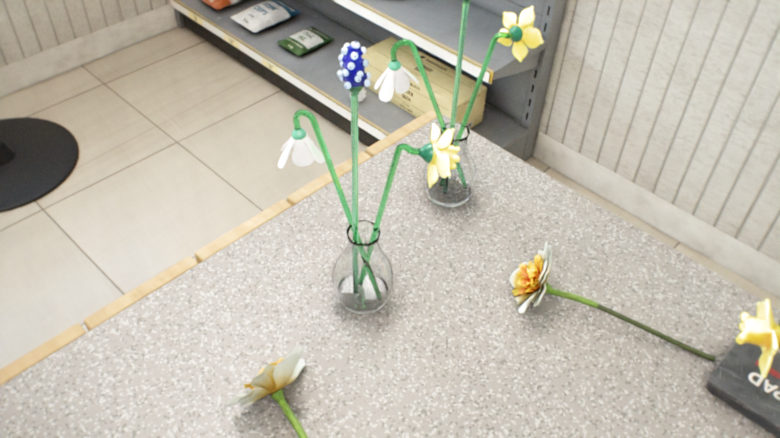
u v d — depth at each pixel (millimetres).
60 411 578
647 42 1844
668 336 639
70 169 2200
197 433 568
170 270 691
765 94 1692
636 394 605
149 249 1989
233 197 2150
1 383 597
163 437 564
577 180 2243
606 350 637
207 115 2438
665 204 2049
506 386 607
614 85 1979
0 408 578
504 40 679
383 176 796
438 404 593
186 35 2803
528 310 666
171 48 2733
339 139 2365
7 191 2112
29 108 2435
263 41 2524
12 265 1933
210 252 709
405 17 2053
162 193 2154
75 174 2203
